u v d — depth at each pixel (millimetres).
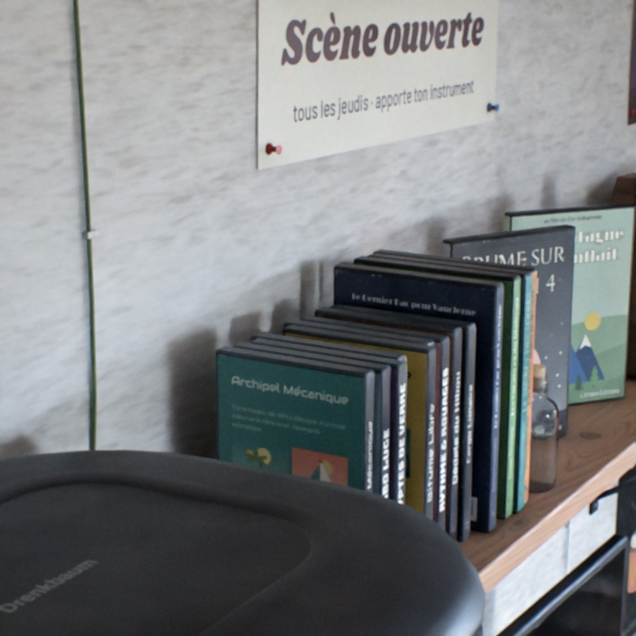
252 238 1095
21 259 880
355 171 1217
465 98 1378
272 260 1123
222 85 1037
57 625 631
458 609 673
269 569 687
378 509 760
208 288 1054
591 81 1660
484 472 1112
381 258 1167
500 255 1263
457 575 695
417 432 1019
